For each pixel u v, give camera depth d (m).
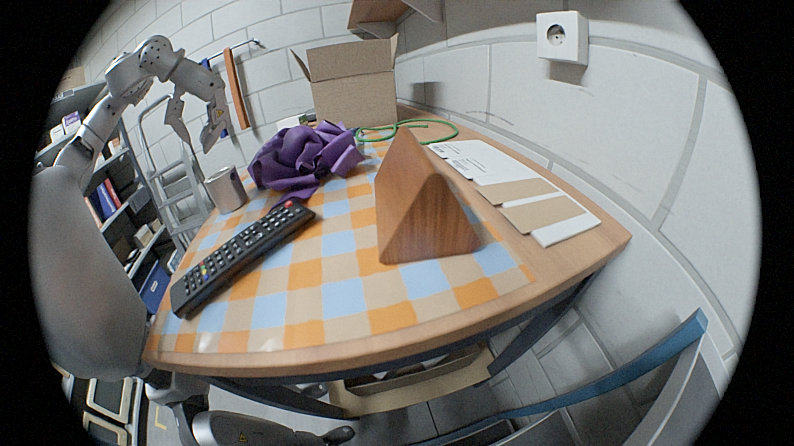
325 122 0.334
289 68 0.926
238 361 0.118
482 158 0.345
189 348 0.117
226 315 0.148
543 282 0.154
